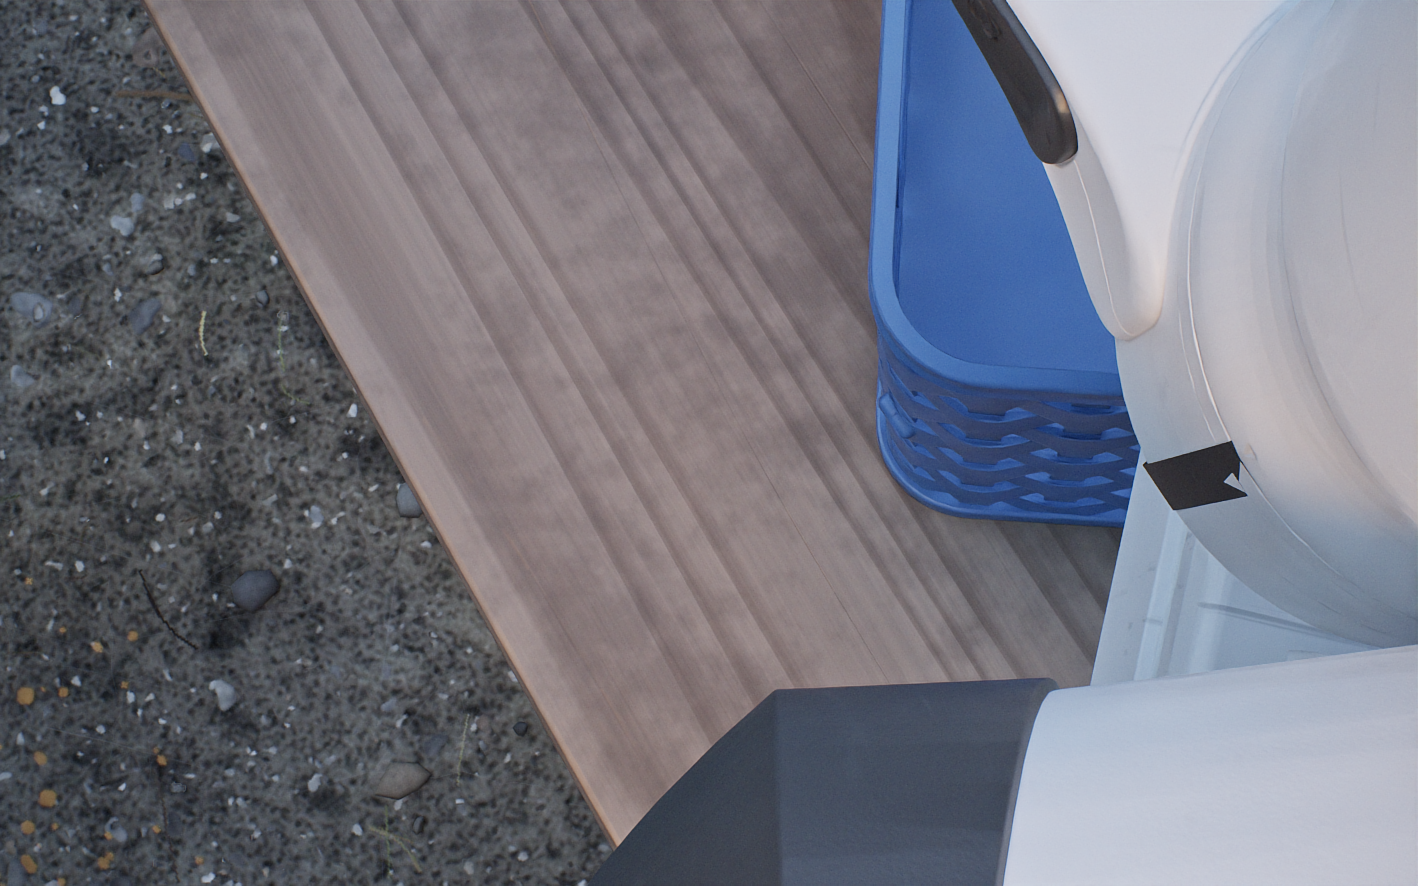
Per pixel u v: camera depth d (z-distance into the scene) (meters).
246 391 1.418
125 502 1.403
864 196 0.637
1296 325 0.309
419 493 0.621
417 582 1.393
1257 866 0.249
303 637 1.386
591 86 0.644
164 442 1.411
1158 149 0.355
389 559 1.396
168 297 1.430
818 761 0.261
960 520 0.618
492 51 0.647
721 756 0.272
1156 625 0.446
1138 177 0.355
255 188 0.638
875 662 0.610
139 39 1.467
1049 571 0.615
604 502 0.619
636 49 0.647
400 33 0.648
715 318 0.630
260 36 0.648
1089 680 0.609
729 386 0.626
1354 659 0.281
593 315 0.630
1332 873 0.248
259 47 0.647
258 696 1.378
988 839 0.251
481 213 0.636
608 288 0.632
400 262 0.634
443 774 1.368
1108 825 0.253
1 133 1.454
